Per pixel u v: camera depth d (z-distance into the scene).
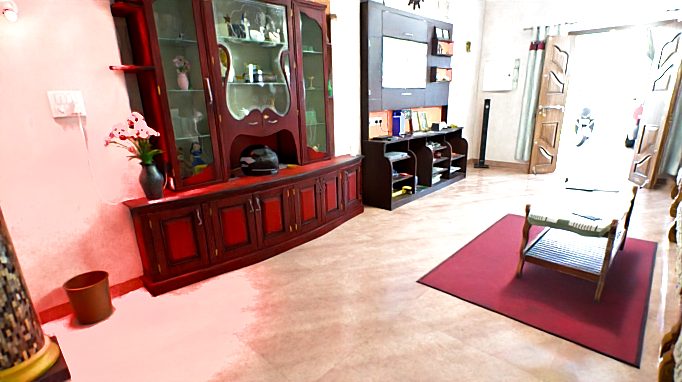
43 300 2.099
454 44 5.221
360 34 3.686
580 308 2.112
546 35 5.190
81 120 2.074
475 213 3.809
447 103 5.163
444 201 4.254
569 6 4.970
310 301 2.270
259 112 2.848
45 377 1.615
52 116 1.973
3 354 1.523
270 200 2.794
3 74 1.801
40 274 2.066
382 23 3.751
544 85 5.071
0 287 1.481
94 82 2.087
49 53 1.916
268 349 1.850
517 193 4.497
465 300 2.225
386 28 3.816
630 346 1.792
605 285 2.349
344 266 2.718
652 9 4.405
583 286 2.344
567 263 2.302
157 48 2.214
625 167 5.747
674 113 4.383
